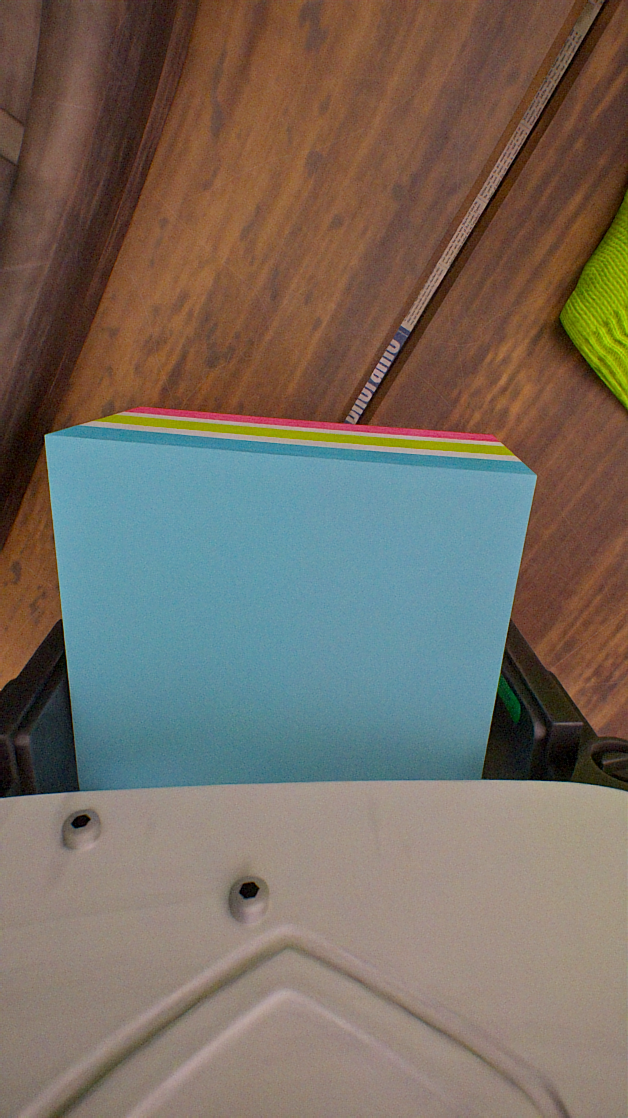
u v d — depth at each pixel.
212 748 0.118
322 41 0.118
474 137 0.121
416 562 0.102
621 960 0.056
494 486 0.097
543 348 0.130
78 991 0.052
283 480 0.099
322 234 0.127
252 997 0.051
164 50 0.112
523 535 0.099
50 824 0.067
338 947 0.055
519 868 0.063
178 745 0.118
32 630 0.158
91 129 0.102
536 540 0.142
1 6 0.114
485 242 0.125
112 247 0.126
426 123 0.120
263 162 0.124
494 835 0.066
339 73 0.119
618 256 0.115
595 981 0.054
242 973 0.054
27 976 0.053
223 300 0.132
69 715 0.118
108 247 0.124
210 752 0.119
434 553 0.101
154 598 0.108
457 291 0.128
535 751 0.107
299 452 0.101
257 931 0.056
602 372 0.128
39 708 0.106
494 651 0.107
